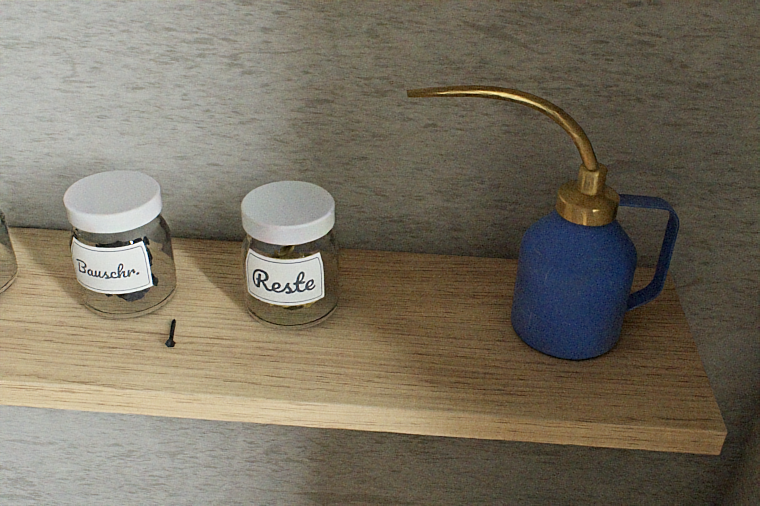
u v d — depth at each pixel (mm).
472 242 659
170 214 661
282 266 545
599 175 514
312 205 553
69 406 533
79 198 549
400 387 534
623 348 575
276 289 553
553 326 548
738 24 550
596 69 573
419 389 533
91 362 542
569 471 798
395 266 648
